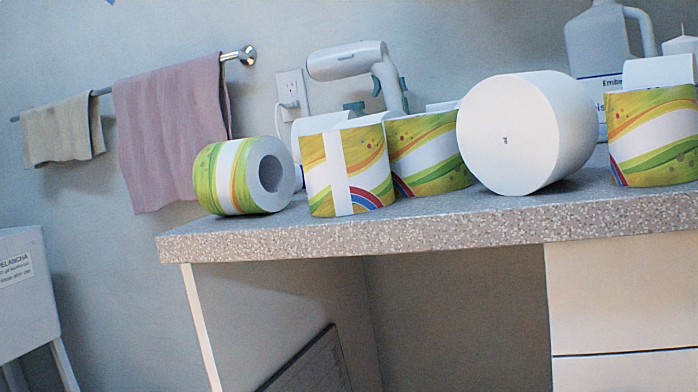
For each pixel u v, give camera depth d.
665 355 0.568
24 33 1.658
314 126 1.011
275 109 1.253
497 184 0.637
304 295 1.073
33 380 2.002
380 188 0.685
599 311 0.590
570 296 0.600
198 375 1.620
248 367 0.887
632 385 0.588
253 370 0.898
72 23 1.564
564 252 0.595
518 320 1.224
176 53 1.435
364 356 1.288
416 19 1.187
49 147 1.589
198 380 1.625
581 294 0.595
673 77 0.655
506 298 1.226
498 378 1.266
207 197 0.780
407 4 1.187
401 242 0.622
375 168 0.680
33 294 1.524
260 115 1.373
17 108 1.729
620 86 0.908
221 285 0.851
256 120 1.380
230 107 1.401
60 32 1.590
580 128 0.595
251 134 1.392
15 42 1.683
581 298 0.596
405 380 1.360
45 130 1.578
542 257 1.179
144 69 1.485
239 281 0.893
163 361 1.667
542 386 1.229
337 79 1.165
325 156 0.671
